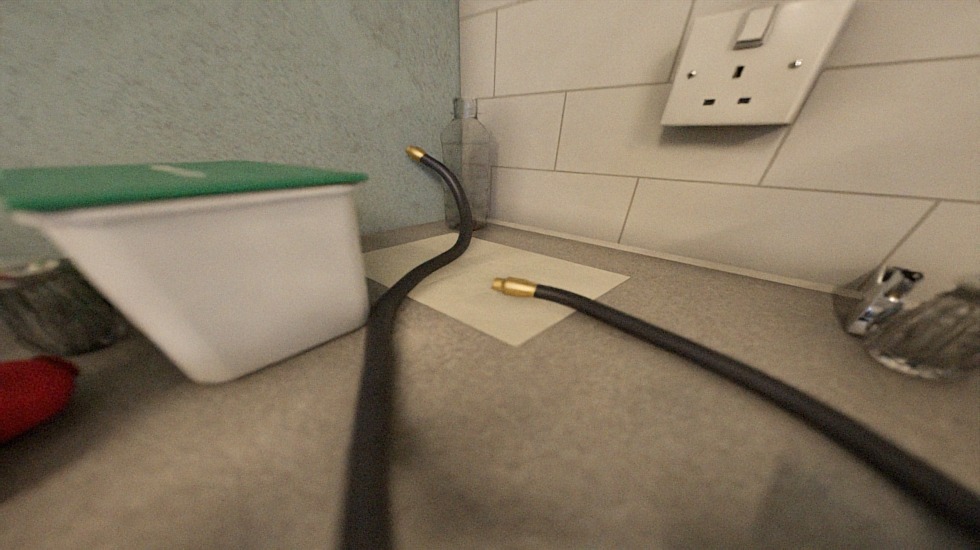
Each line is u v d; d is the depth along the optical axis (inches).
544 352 7.88
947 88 8.04
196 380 6.56
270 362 7.15
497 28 14.46
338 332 8.17
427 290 10.97
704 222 12.73
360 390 6.04
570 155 14.96
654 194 13.43
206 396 6.48
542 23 13.20
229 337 6.24
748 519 4.45
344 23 12.56
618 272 12.63
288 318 6.96
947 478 4.48
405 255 14.19
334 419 5.97
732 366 6.76
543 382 6.92
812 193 10.42
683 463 5.21
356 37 13.03
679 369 7.34
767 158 10.73
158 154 10.76
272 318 6.70
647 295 10.80
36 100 8.75
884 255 10.03
